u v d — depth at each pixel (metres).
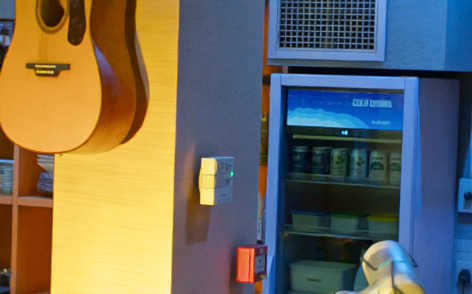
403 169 5.023
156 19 3.302
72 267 3.526
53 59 3.310
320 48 5.156
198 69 3.361
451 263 5.541
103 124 3.212
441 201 5.367
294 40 5.218
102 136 3.235
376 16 5.053
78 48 3.250
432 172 5.237
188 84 3.317
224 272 3.558
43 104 3.331
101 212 3.448
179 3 3.253
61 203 3.551
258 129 3.706
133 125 3.363
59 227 3.558
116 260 3.413
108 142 3.269
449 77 5.557
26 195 6.098
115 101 3.219
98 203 3.455
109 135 3.247
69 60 3.271
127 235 3.384
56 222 3.566
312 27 5.187
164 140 3.291
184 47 3.287
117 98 3.223
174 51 3.262
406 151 5.016
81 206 3.499
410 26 5.014
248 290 3.702
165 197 3.292
